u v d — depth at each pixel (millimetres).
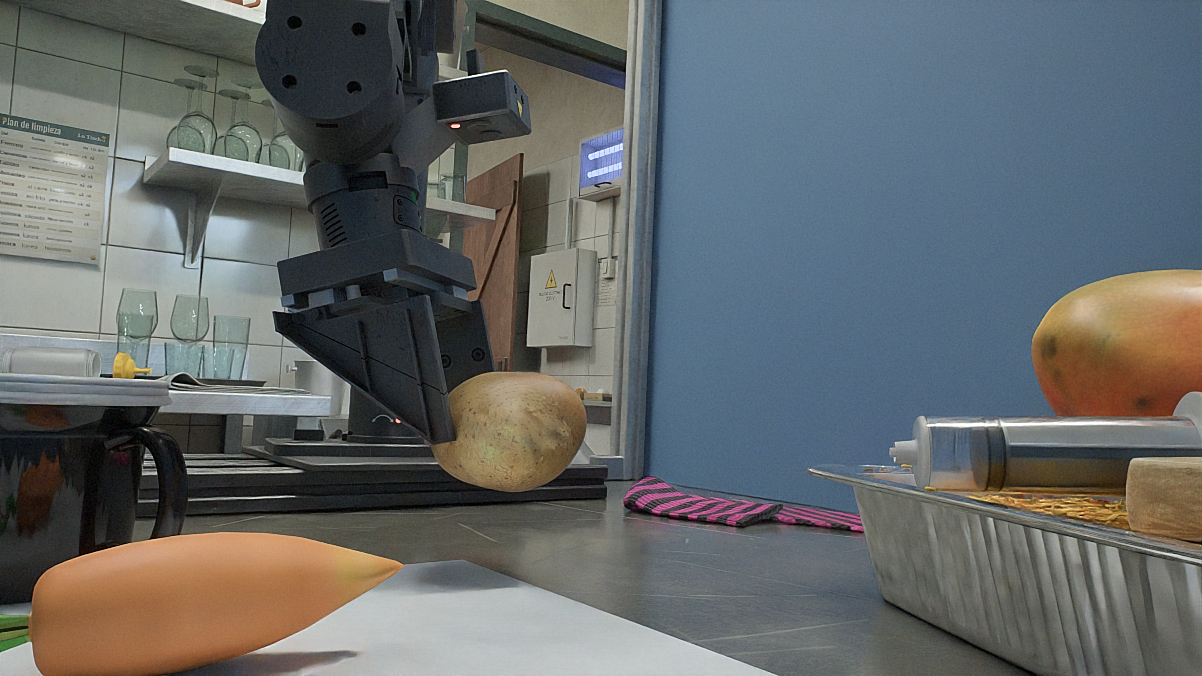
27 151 1875
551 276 3845
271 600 273
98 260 1950
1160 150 601
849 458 786
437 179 2481
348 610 359
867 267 787
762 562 513
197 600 261
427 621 348
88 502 363
